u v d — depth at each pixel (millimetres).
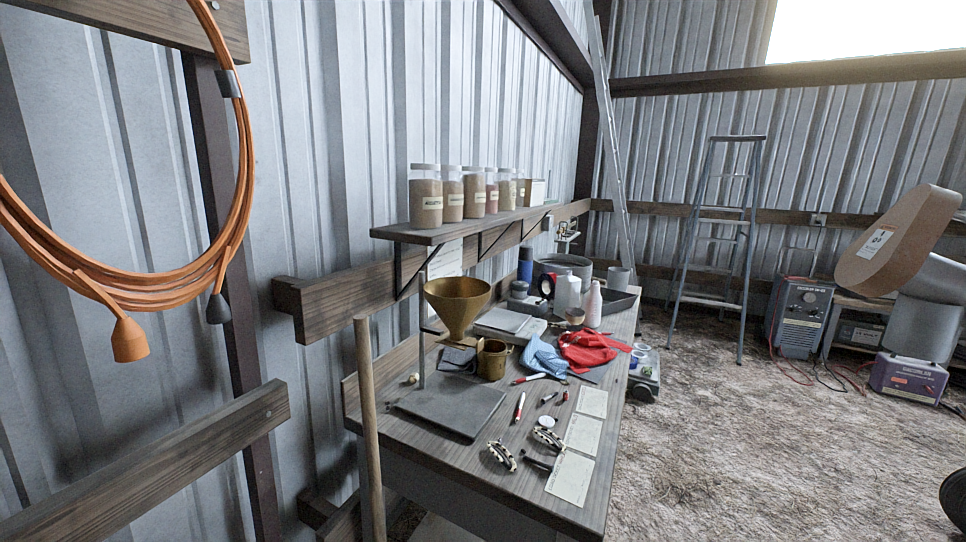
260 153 833
